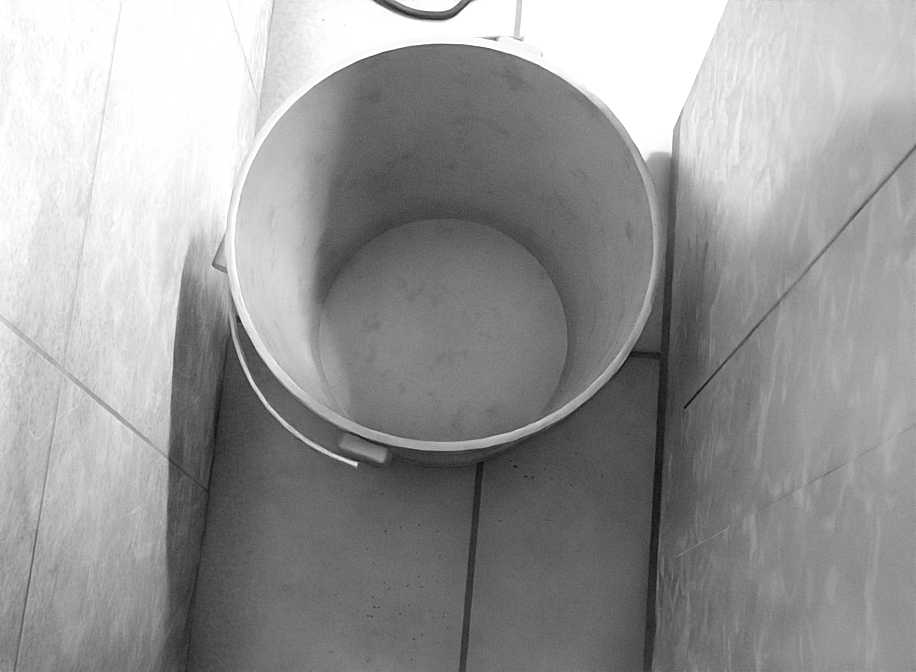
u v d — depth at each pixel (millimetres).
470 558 992
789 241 603
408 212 1040
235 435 1011
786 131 629
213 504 999
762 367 641
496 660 976
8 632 569
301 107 827
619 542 996
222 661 973
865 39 508
